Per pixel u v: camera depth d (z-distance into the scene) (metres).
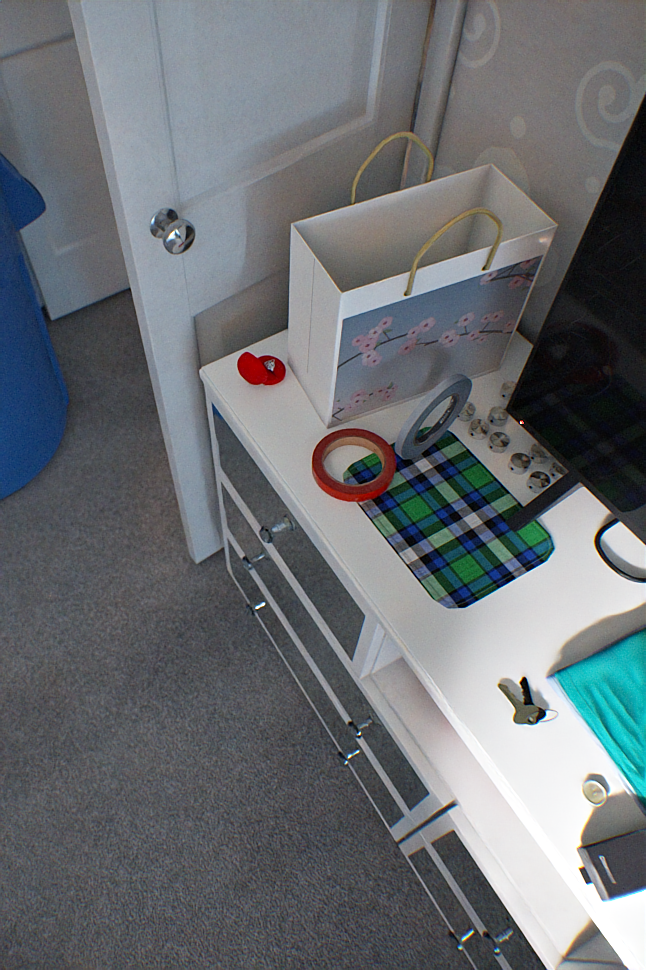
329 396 0.916
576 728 0.733
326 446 0.936
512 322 0.924
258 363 0.980
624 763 0.706
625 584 0.816
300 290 0.886
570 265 0.702
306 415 0.990
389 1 0.905
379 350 0.871
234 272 1.088
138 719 1.552
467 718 0.747
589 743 0.724
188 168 0.914
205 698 1.567
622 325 0.676
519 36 0.853
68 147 1.879
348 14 0.885
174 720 1.545
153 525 1.826
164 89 0.813
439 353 0.922
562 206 0.907
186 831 1.421
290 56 0.879
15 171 1.499
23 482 1.901
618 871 0.642
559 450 0.837
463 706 0.754
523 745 0.728
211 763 1.489
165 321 1.075
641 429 0.711
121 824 1.437
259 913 1.333
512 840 0.893
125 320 2.259
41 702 1.590
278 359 1.036
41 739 1.544
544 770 0.713
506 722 0.742
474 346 0.938
